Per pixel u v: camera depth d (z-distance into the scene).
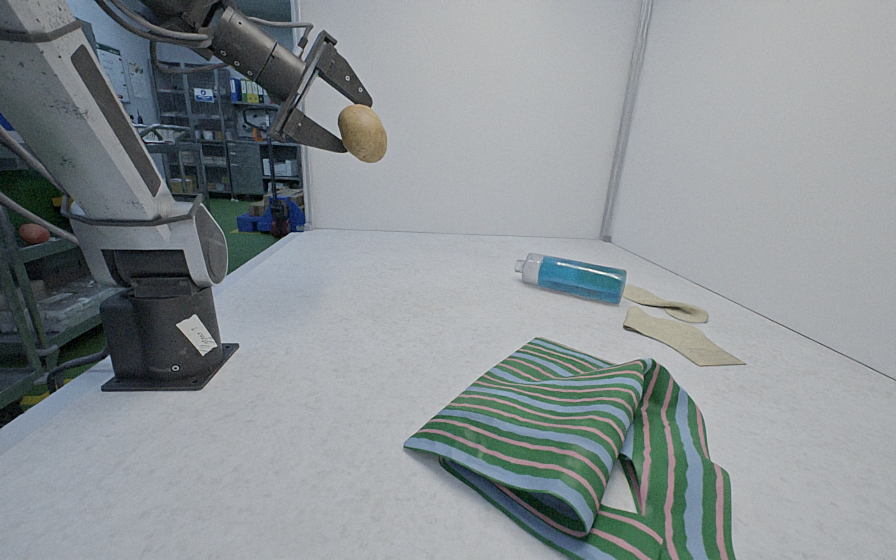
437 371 0.431
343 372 0.418
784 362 0.501
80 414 0.332
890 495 0.302
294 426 0.334
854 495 0.299
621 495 0.286
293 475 0.285
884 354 0.486
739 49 0.717
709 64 0.790
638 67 1.033
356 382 0.402
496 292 0.687
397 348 0.475
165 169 2.503
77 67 0.227
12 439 0.305
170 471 0.282
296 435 0.324
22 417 0.329
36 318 1.377
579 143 1.102
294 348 0.460
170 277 0.351
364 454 0.309
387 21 0.956
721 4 0.762
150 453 0.297
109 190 0.283
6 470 0.274
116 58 4.730
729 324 0.612
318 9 0.933
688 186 0.843
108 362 0.414
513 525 0.258
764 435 0.361
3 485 0.263
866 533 0.268
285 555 0.230
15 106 0.228
